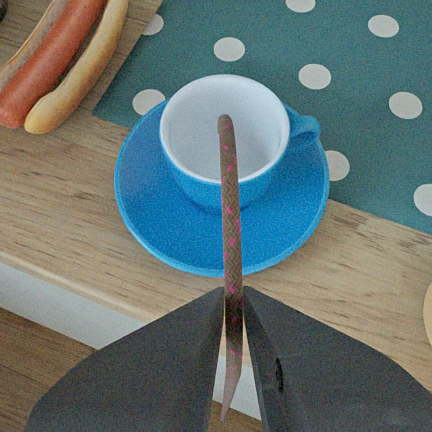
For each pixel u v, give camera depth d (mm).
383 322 255
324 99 314
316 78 321
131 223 257
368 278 265
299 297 260
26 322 1050
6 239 273
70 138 301
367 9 346
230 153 142
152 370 83
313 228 257
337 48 331
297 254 270
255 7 346
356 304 259
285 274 265
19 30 338
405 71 323
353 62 326
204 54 329
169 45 332
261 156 268
